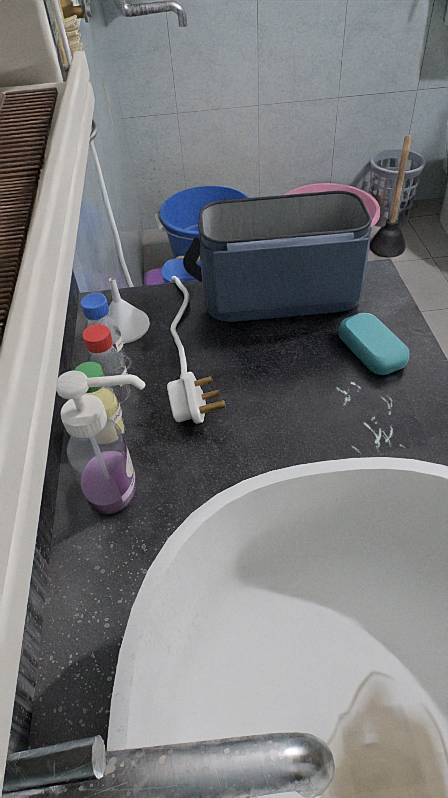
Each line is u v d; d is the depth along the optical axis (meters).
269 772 0.224
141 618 0.354
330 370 0.672
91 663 0.456
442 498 0.427
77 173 0.201
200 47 1.860
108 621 0.478
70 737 0.420
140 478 0.578
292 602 0.456
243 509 0.423
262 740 0.233
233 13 1.800
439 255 2.095
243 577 0.457
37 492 0.113
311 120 2.080
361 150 2.188
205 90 1.960
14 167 0.196
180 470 0.583
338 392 0.647
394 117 2.108
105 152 1.393
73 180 0.195
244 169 2.189
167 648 0.390
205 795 0.221
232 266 0.658
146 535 0.533
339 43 1.901
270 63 1.921
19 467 0.104
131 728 0.318
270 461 0.585
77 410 0.475
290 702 0.410
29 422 0.113
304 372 0.672
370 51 1.930
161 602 0.375
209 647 0.429
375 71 1.980
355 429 0.608
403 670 0.421
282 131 2.097
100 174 0.826
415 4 1.842
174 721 0.384
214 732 0.395
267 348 0.704
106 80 1.612
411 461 0.426
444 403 0.628
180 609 0.406
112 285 0.693
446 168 2.241
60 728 0.425
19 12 0.243
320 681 0.419
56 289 0.151
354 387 0.651
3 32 0.248
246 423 0.622
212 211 0.716
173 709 0.387
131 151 2.086
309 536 0.464
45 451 0.122
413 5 1.843
